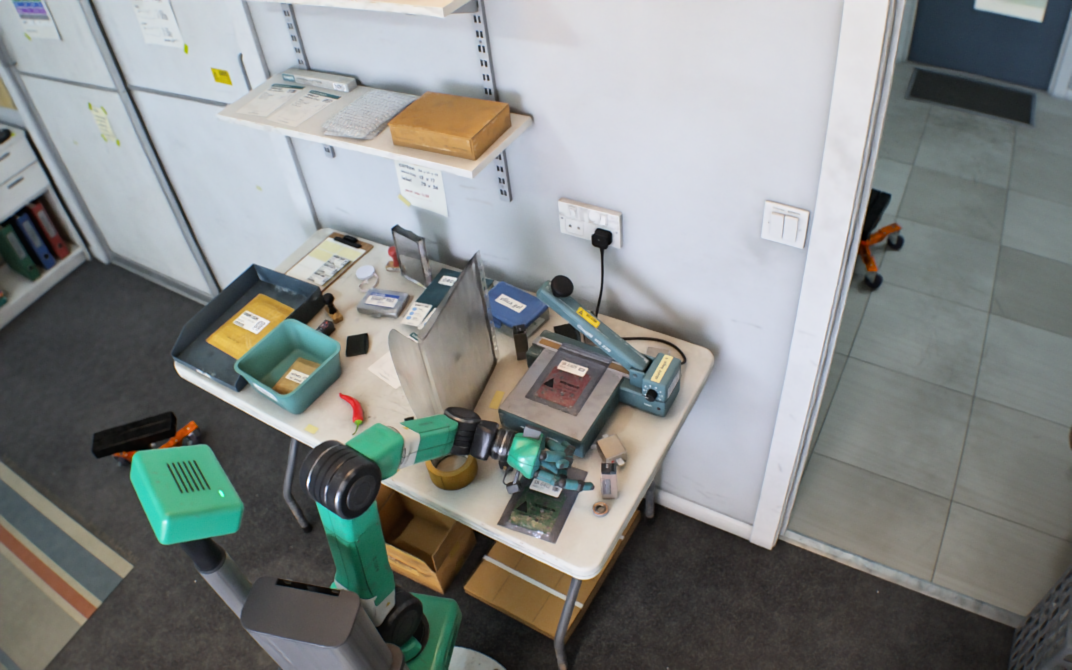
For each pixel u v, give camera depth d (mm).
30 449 2671
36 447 2676
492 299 1804
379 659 1166
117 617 2137
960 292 2752
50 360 3032
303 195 2170
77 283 3414
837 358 2590
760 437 1840
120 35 2279
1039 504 2076
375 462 1176
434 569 2177
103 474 2552
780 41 1176
